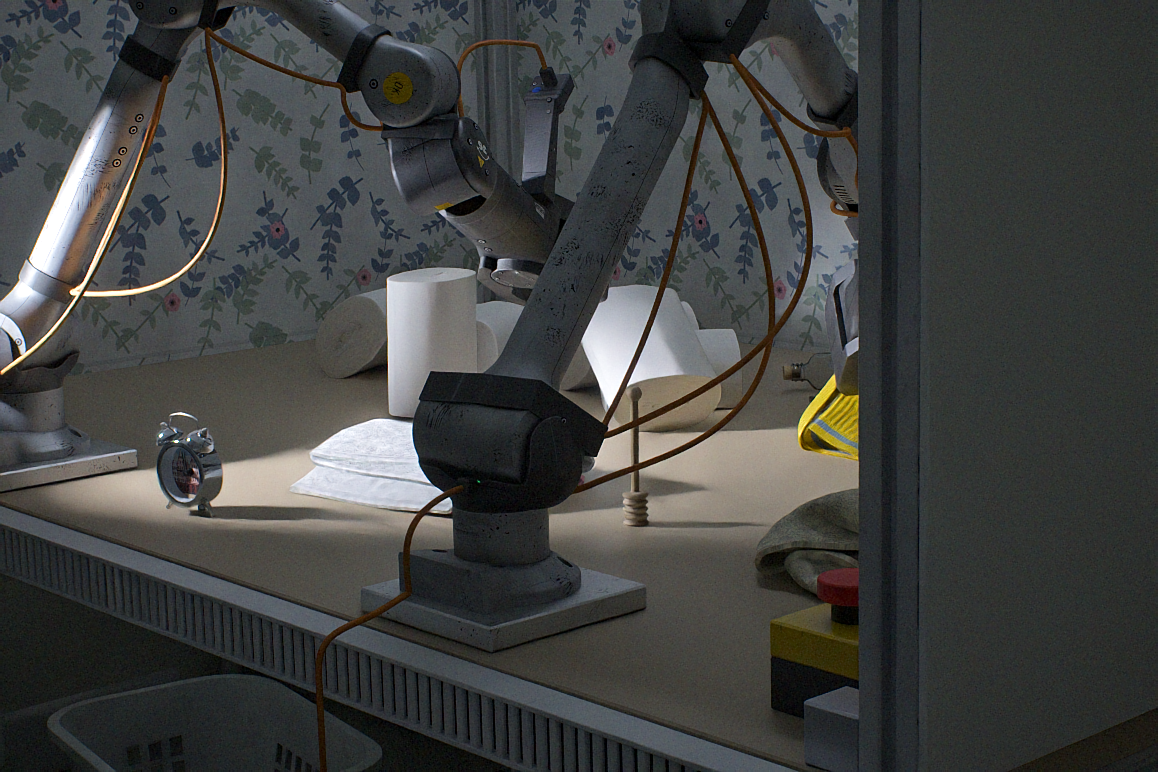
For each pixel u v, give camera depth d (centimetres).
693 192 256.3
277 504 177.2
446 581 139.9
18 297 187.5
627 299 206.1
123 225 245.0
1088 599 115.6
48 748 360.0
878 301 105.7
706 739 119.4
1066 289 110.9
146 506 177.7
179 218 249.9
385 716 137.1
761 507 171.9
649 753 118.6
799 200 243.8
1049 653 113.7
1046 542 112.3
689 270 258.7
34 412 189.4
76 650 363.5
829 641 119.0
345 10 176.7
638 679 129.3
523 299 194.2
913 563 106.3
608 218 144.4
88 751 295.8
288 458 195.2
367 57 174.5
